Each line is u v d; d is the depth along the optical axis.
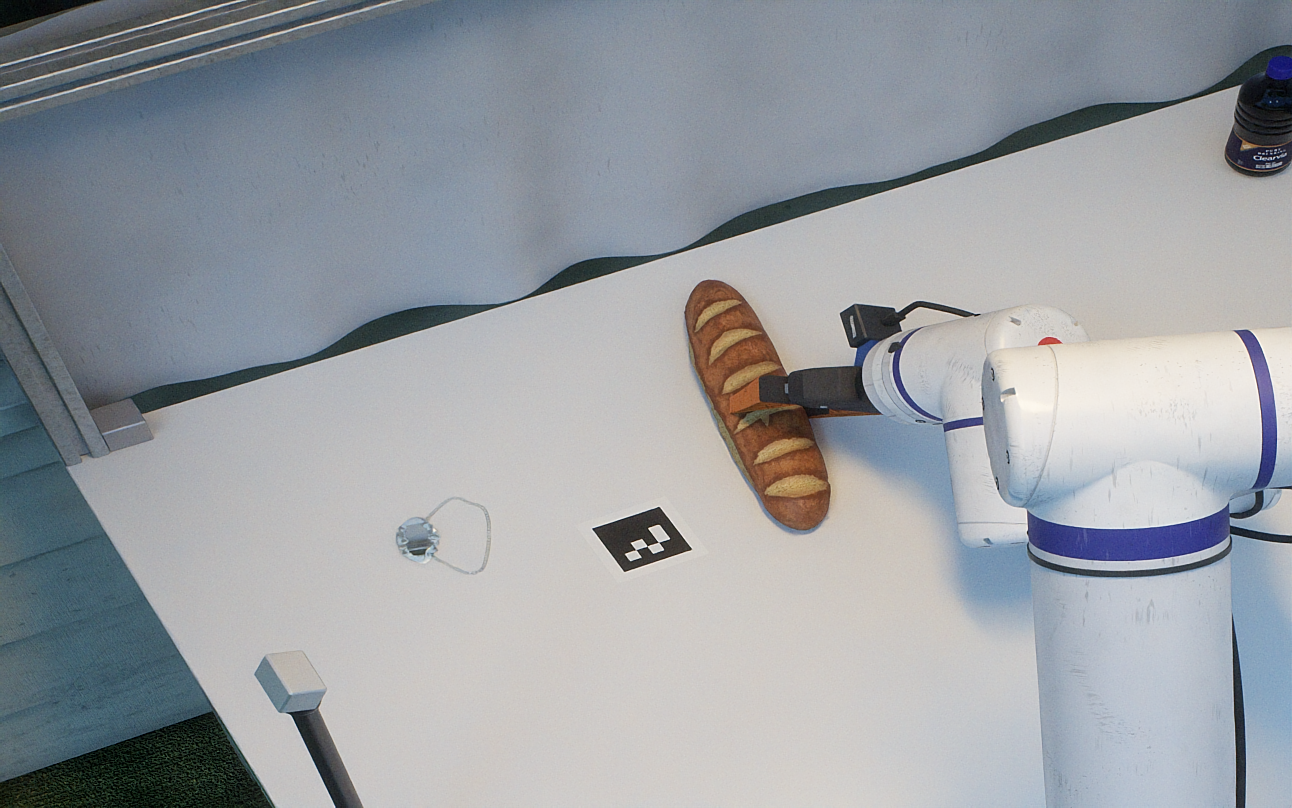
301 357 2.553
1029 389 1.633
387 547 2.449
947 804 2.319
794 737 2.352
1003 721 2.360
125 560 2.442
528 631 2.405
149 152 2.225
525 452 2.501
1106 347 1.658
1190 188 2.657
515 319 2.577
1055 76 2.628
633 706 2.367
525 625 2.408
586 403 2.528
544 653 2.394
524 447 2.504
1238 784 1.892
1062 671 1.747
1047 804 1.833
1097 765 1.769
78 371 2.454
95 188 2.231
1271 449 1.650
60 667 3.064
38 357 2.335
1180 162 2.674
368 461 2.496
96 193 2.237
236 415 2.521
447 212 2.441
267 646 2.397
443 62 2.242
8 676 3.039
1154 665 1.722
